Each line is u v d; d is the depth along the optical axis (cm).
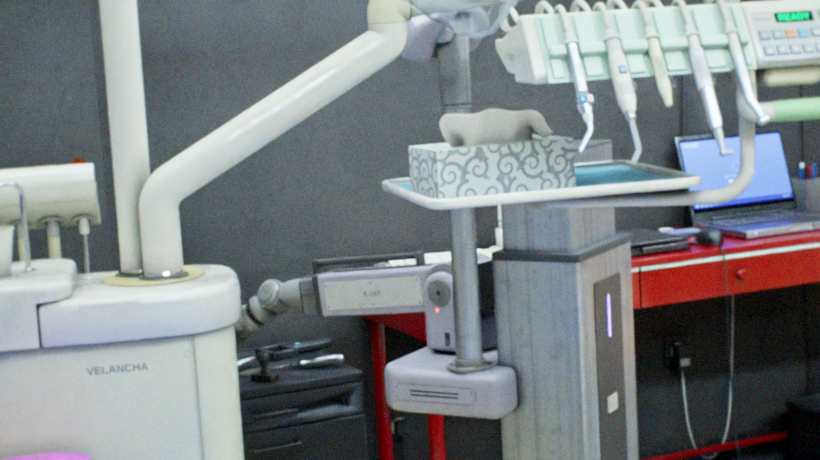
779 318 478.2
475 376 310.0
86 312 256.7
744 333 473.5
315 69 274.5
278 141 408.2
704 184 453.4
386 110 419.5
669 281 409.7
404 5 275.2
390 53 276.2
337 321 419.7
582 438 309.7
